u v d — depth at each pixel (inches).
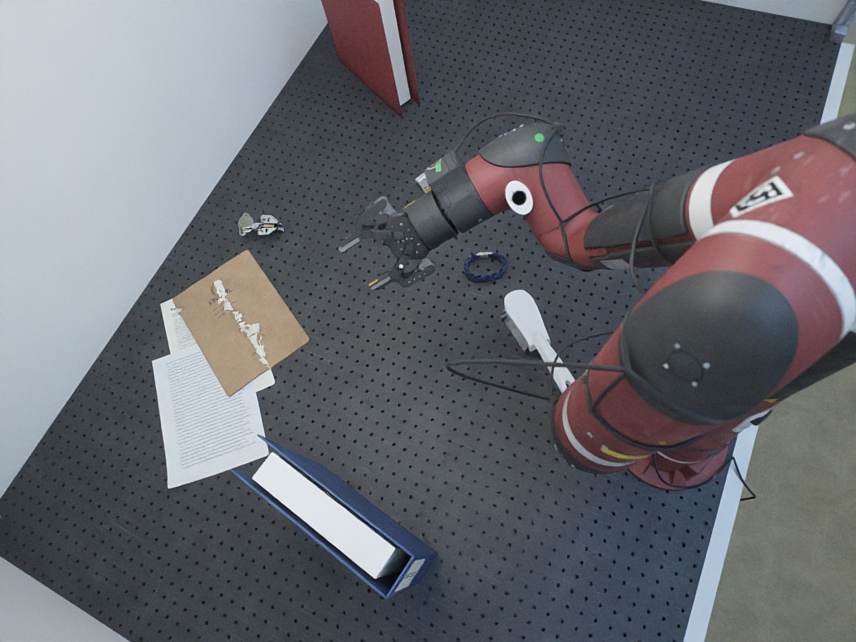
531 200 27.87
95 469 43.88
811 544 62.79
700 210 18.56
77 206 40.96
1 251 37.00
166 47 43.11
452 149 52.08
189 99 47.02
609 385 16.29
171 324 48.20
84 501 42.96
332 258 49.35
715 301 12.21
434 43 57.75
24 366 41.65
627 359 15.10
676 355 13.41
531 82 54.13
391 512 39.95
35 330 41.42
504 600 36.90
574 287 45.12
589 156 49.95
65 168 39.05
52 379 44.37
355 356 45.03
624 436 18.57
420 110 54.41
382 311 46.48
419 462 41.10
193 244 51.32
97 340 47.16
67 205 40.19
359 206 50.78
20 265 38.55
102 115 40.20
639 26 55.32
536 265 46.31
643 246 22.29
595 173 49.16
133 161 44.06
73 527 42.27
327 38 59.94
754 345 11.94
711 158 48.36
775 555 62.79
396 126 53.98
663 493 38.31
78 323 44.75
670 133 49.88
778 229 12.41
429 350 44.47
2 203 35.95
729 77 51.54
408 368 44.09
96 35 37.70
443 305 45.88
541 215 28.33
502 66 55.39
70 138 38.60
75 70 37.23
